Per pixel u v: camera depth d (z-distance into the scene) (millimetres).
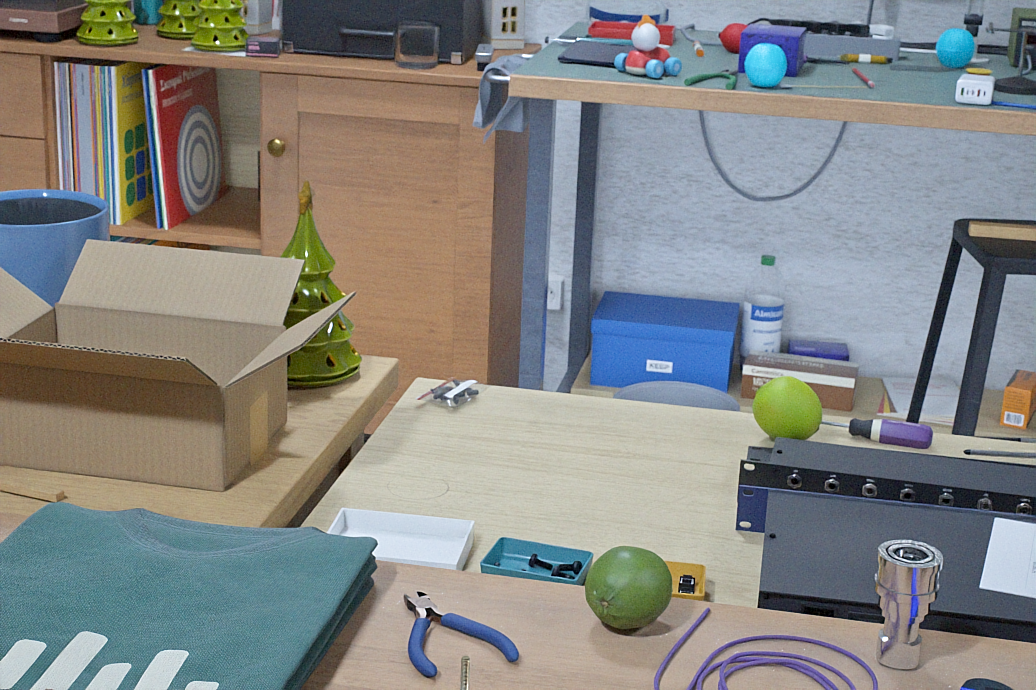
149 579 1273
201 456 1550
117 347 1729
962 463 1638
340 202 3294
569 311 3735
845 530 1482
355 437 1778
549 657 1253
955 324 3573
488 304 3288
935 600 1362
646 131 3579
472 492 1630
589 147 3506
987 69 3135
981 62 3186
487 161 3201
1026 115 2736
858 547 1450
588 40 3186
